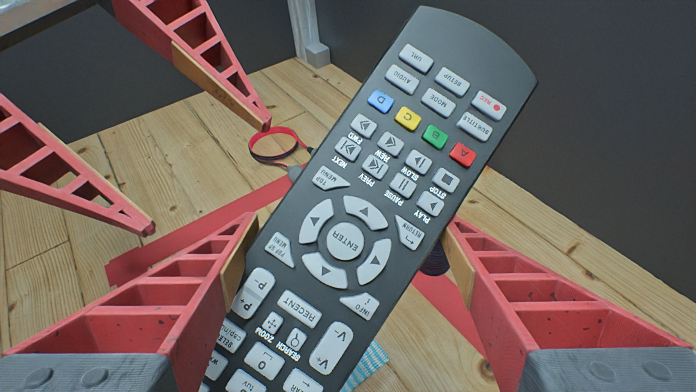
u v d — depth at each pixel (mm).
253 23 723
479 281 106
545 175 472
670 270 395
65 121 630
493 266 118
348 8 649
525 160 488
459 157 135
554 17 373
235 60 149
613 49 343
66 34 564
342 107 676
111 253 484
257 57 768
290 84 742
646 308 390
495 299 95
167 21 157
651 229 392
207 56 149
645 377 71
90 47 592
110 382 71
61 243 501
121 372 73
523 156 487
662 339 81
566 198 462
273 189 545
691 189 343
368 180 136
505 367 89
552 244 452
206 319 99
